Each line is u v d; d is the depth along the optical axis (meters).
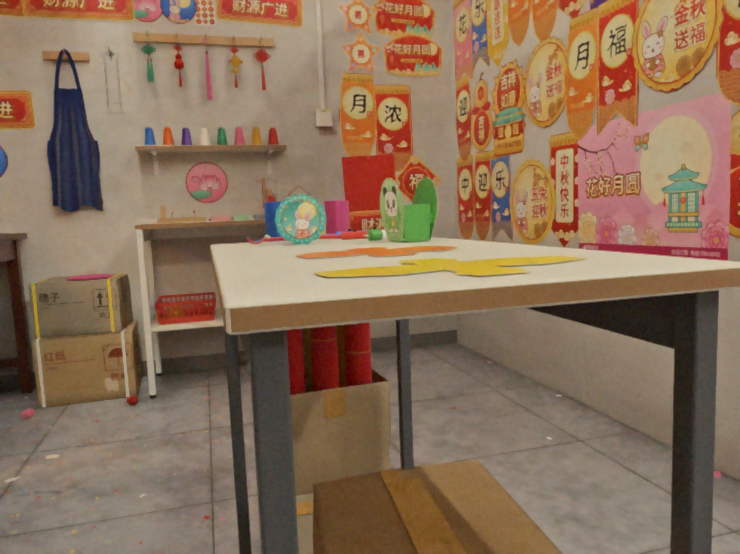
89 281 2.580
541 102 2.459
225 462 1.909
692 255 1.751
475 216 3.131
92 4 2.778
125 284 2.786
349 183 3.207
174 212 2.974
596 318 0.627
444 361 3.071
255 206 3.083
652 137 1.873
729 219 1.620
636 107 1.930
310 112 3.116
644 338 0.559
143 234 2.634
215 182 3.012
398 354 1.281
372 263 0.608
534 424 2.137
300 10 3.048
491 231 2.974
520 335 2.765
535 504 1.564
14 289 2.721
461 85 3.183
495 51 2.805
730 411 1.662
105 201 2.880
